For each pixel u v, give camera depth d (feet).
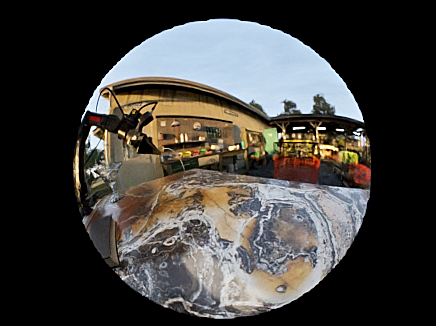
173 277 0.180
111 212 0.509
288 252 0.265
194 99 6.757
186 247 0.401
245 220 0.614
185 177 1.991
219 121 8.565
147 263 0.203
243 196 0.968
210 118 7.654
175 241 0.437
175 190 1.303
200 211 0.783
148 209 0.774
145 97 3.823
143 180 4.806
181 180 1.793
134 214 0.635
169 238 0.453
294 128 24.226
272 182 1.195
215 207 0.831
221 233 0.519
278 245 0.337
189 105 6.561
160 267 0.216
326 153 12.746
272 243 0.365
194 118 6.703
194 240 0.463
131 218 0.559
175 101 5.635
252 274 0.213
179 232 0.523
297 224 0.425
